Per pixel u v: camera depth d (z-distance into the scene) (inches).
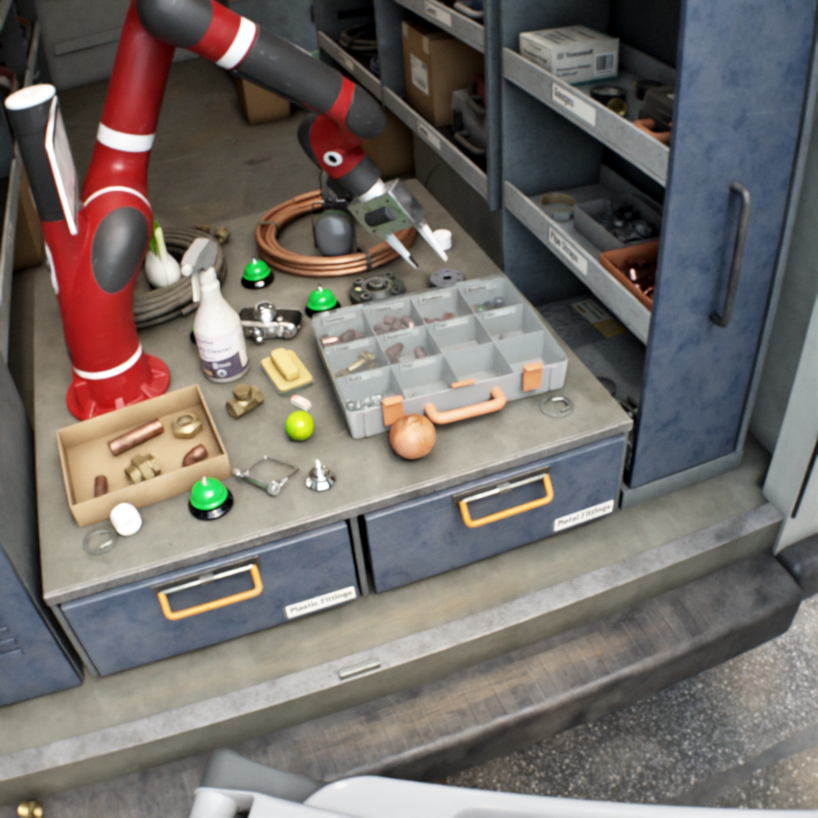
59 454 58.26
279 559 53.01
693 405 59.36
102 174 57.63
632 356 71.89
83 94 149.55
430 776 56.49
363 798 28.03
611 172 69.39
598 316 76.43
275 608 55.83
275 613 56.15
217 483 52.95
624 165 68.52
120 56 54.29
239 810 28.99
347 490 54.23
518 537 60.31
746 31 41.41
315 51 136.50
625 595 60.32
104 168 57.78
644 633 59.73
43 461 57.79
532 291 76.91
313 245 77.83
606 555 61.06
